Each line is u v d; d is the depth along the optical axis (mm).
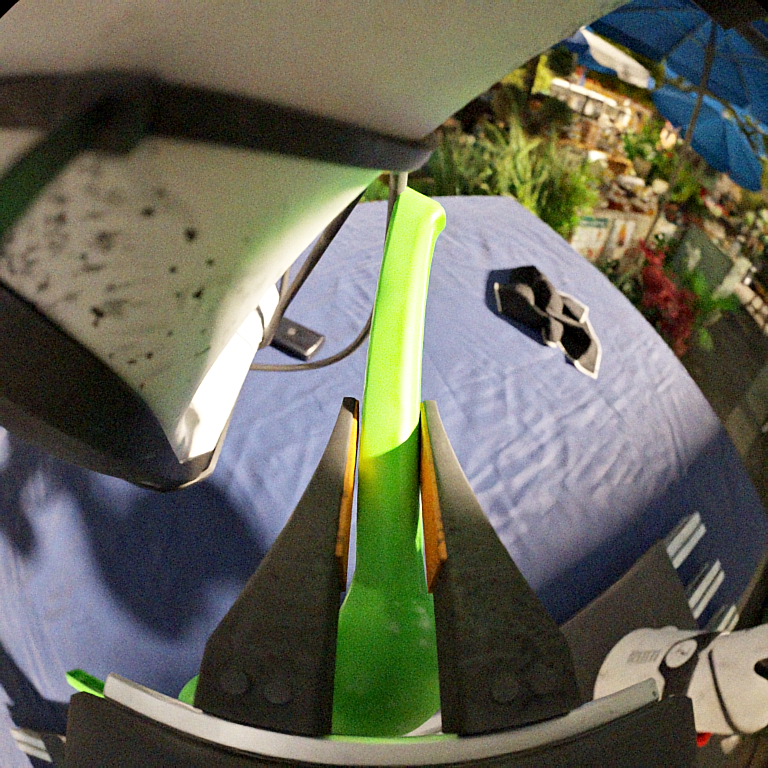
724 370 1993
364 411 89
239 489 411
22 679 154
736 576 337
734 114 2592
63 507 348
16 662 168
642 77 1400
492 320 619
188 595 325
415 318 95
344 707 53
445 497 67
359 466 86
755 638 103
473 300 646
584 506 427
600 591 356
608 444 486
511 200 982
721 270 1587
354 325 583
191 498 395
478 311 629
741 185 1593
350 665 58
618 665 242
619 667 238
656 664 195
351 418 90
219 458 431
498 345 584
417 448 90
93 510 358
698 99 730
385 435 87
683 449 489
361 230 768
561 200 1347
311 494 66
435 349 566
